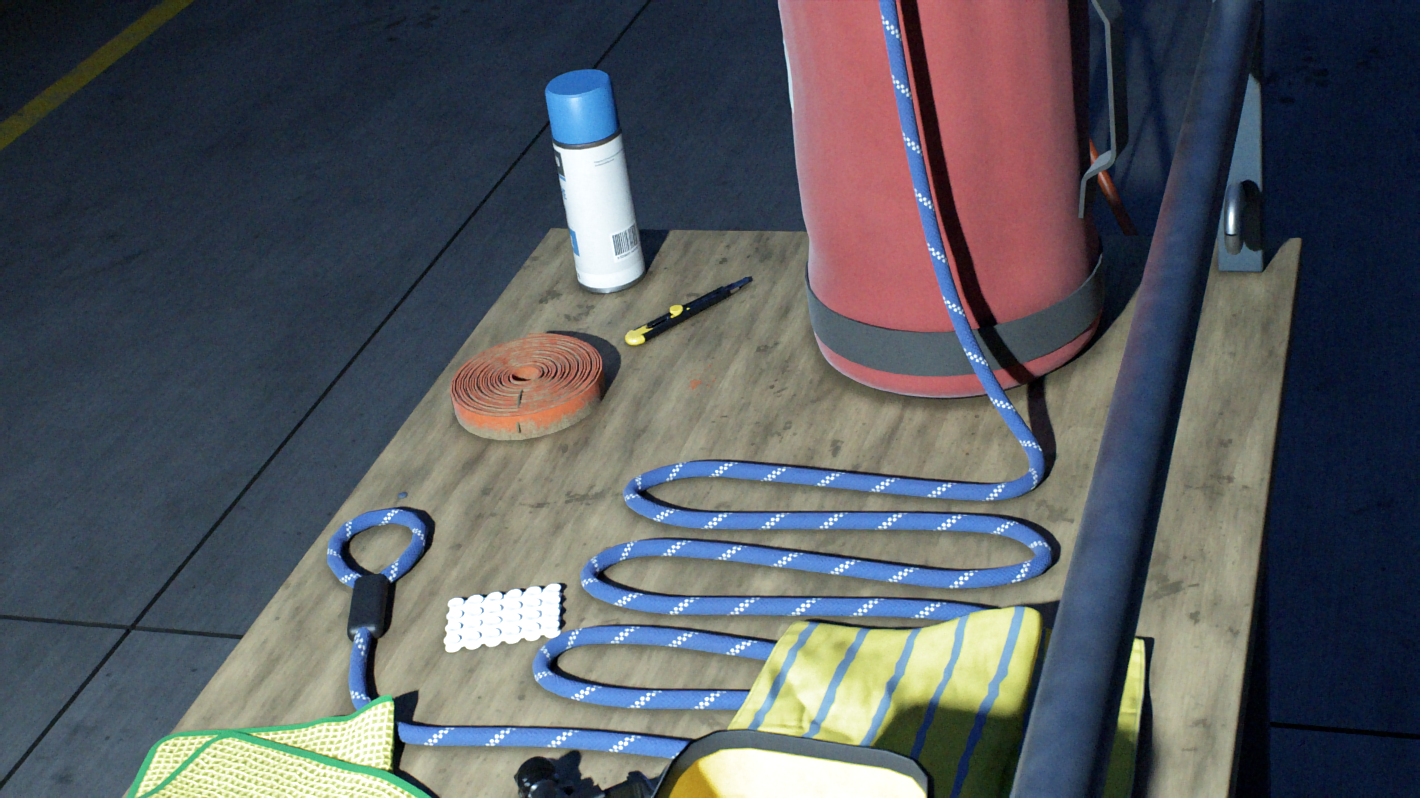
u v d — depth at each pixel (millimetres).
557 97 1912
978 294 1695
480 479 1747
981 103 1626
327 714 1505
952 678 1398
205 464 3560
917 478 1658
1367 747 2581
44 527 3458
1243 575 1495
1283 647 2764
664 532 1642
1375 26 4442
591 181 1943
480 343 1950
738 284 1968
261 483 3481
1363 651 2735
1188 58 4436
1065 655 1034
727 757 1170
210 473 3532
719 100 4594
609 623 1551
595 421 1801
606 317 1959
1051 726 990
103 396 3820
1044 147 1659
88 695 3042
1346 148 3975
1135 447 1180
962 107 1621
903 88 1566
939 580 1524
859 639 1468
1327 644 2757
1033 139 1650
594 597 1581
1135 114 4235
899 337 1720
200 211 4472
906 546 1582
